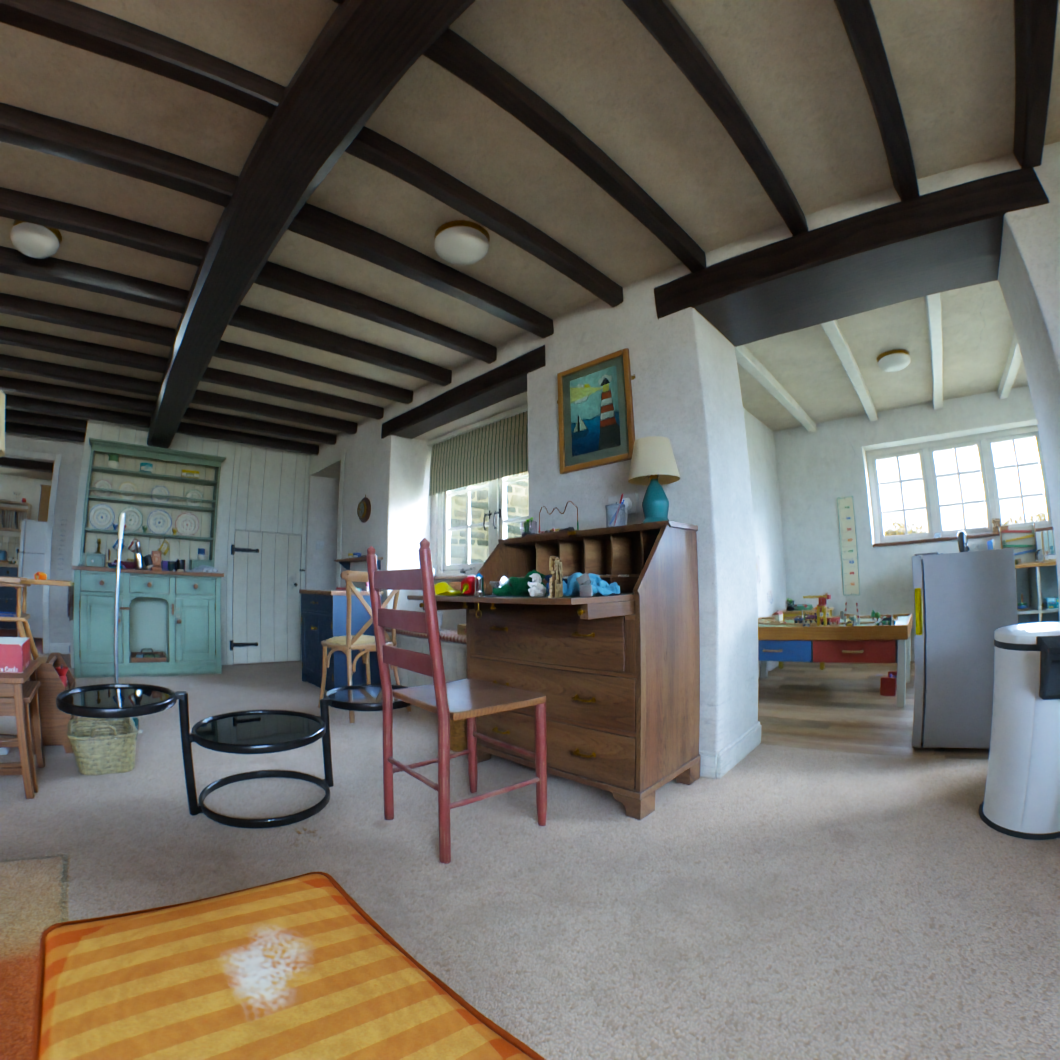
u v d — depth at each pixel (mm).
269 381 3176
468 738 1742
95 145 985
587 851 1269
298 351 2800
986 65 789
